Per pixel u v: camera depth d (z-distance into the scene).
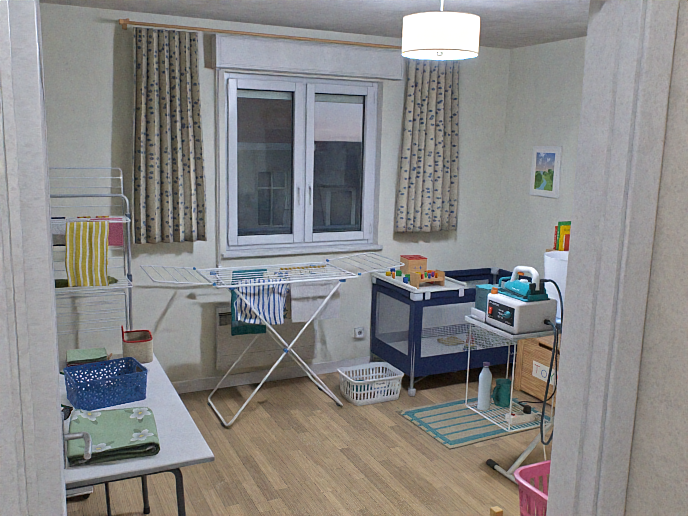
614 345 1.060
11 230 0.697
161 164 4.188
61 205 4.112
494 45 5.157
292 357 4.698
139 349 2.929
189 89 4.171
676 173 1.026
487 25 4.288
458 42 2.847
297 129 4.737
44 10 3.894
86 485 2.048
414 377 5.057
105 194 3.862
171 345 4.557
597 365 1.087
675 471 1.056
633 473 1.131
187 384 4.641
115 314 4.362
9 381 0.683
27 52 0.779
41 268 0.825
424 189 5.040
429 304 4.607
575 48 4.706
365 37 4.782
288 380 4.932
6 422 0.687
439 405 4.520
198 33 4.286
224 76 4.402
